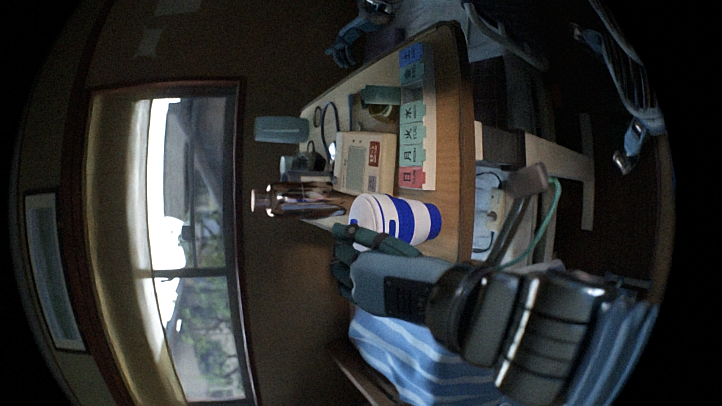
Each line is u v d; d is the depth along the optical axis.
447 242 0.432
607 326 0.074
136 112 1.047
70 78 0.801
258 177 1.291
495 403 0.727
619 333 0.064
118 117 1.000
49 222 0.808
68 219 0.886
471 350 0.147
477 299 0.153
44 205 0.780
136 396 1.059
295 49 1.298
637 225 0.541
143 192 1.103
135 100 1.034
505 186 0.713
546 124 0.684
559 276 0.110
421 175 0.441
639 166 0.520
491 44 0.689
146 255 1.127
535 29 0.564
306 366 1.458
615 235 0.640
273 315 1.366
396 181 0.551
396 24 1.098
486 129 0.421
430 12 0.897
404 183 0.480
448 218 0.430
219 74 1.168
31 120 0.668
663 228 0.395
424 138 0.436
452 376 0.726
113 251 1.045
